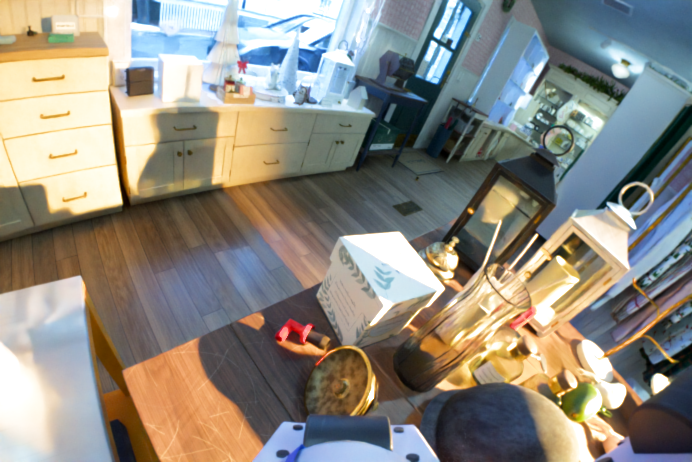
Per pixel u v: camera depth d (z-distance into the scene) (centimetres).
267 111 161.7
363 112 215.8
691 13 115.9
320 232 187.9
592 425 42.3
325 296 43.0
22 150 88.9
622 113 204.8
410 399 37.8
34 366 32.2
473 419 27.0
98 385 36.9
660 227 106.6
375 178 275.4
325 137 210.7
